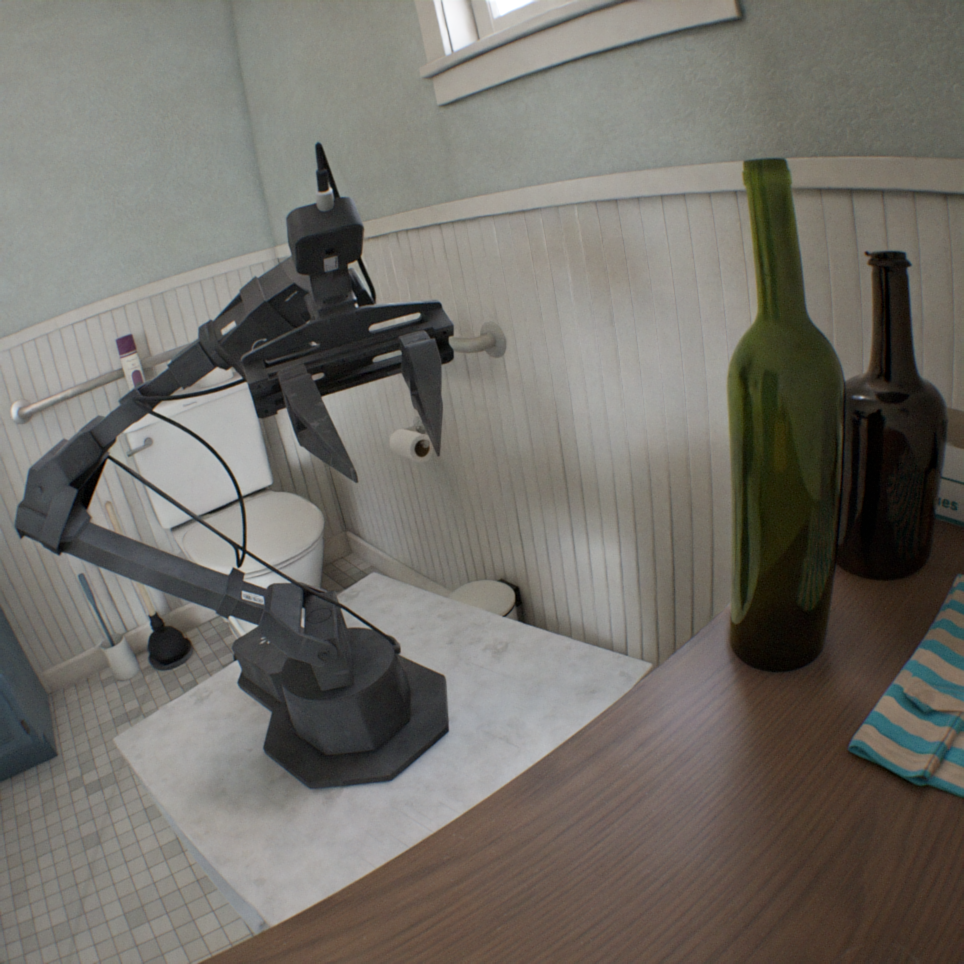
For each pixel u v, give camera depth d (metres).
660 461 1.141
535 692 0.689
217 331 0.526
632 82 0.860
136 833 1.321
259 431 2.064
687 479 1.103
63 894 1.117
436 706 0.684
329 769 0.616
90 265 1.769
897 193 0.620
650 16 0.761
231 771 0.639
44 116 1.530
